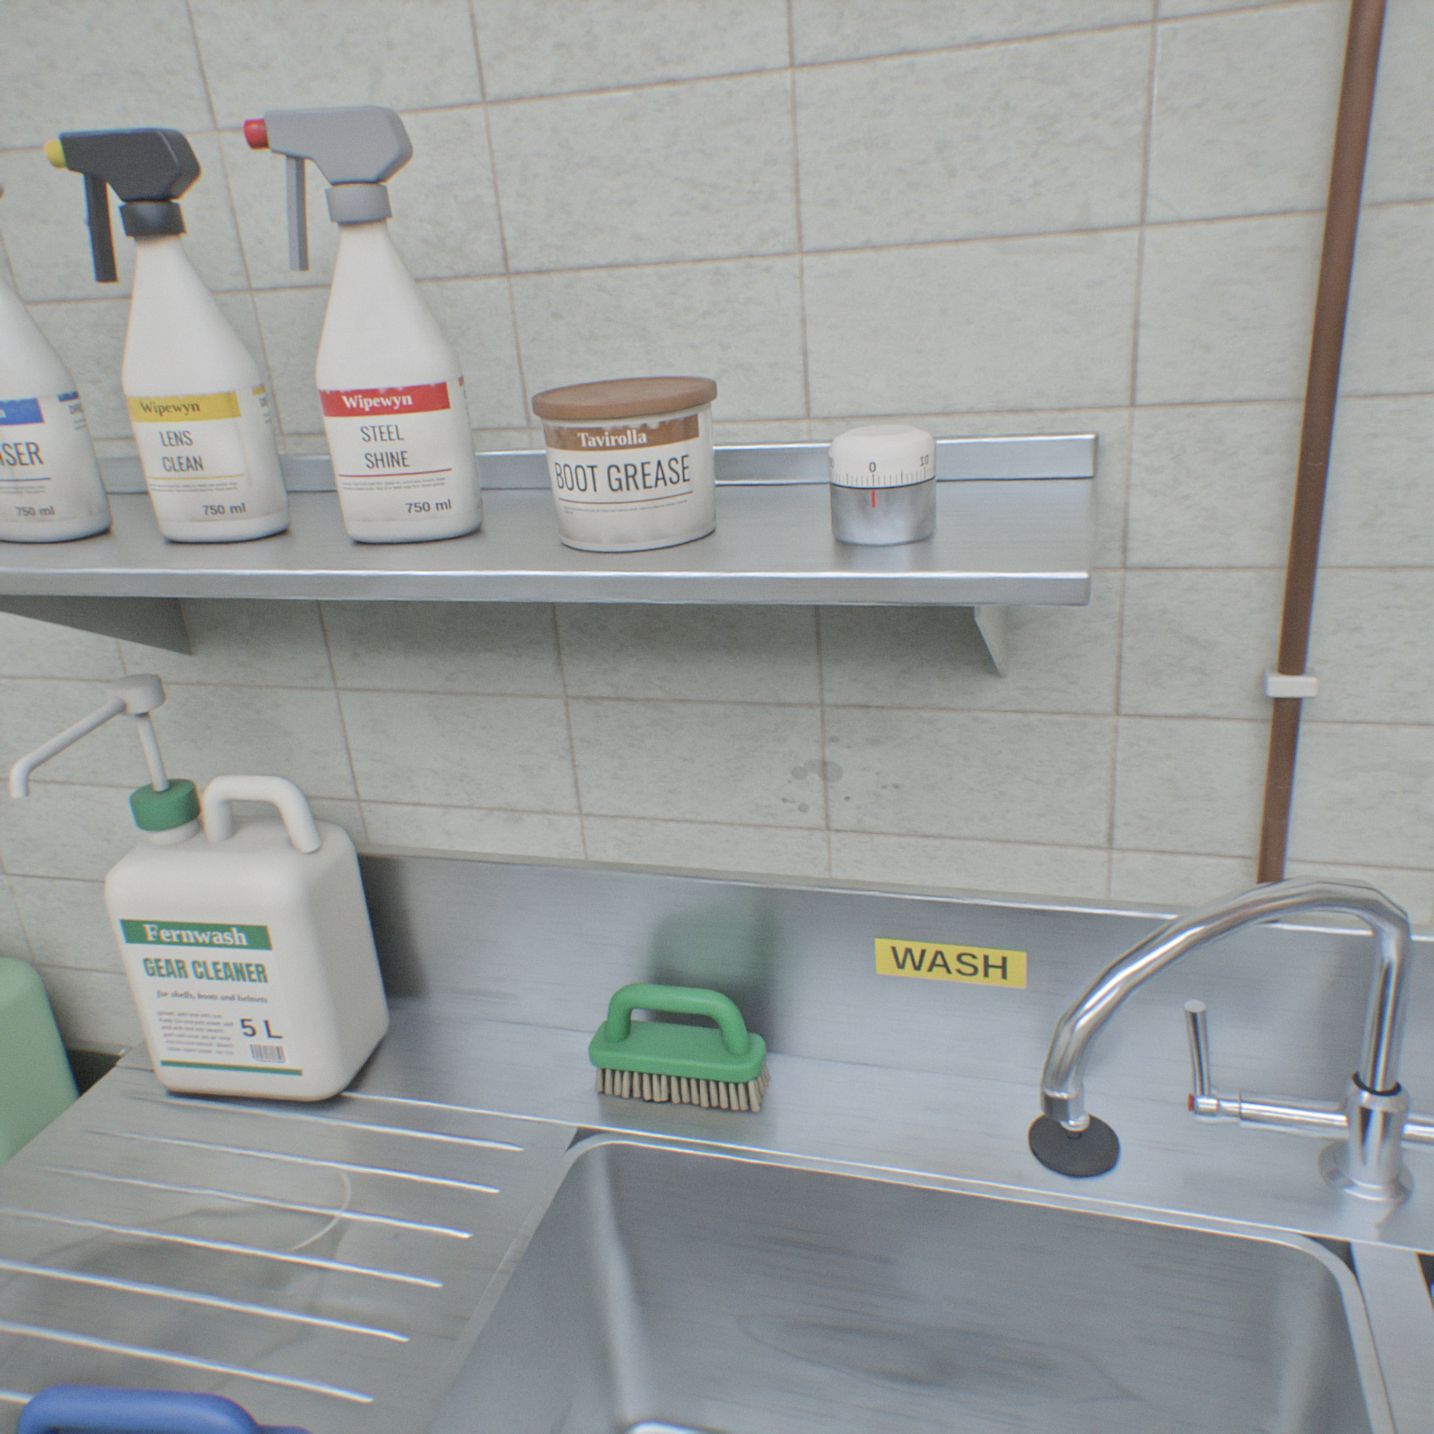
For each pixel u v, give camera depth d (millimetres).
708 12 815
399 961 1180
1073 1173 936
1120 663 903
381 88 893
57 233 1010
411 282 783
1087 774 940
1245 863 933
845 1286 995
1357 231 746
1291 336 792
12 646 1192
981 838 986
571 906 1098
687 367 907
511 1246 914
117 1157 1046
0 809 1281
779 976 1064
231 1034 1065
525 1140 1022
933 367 859
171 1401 702
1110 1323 934
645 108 848
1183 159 772
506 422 963
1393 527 818
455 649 1056
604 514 749
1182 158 772
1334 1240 870
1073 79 773
